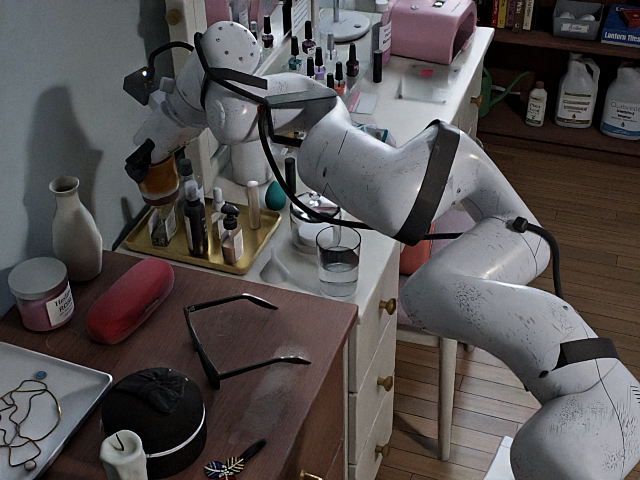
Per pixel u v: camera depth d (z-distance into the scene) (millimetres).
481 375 2418
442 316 911
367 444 1818
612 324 2561
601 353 880
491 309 885
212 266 1572
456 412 2320
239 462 1126
